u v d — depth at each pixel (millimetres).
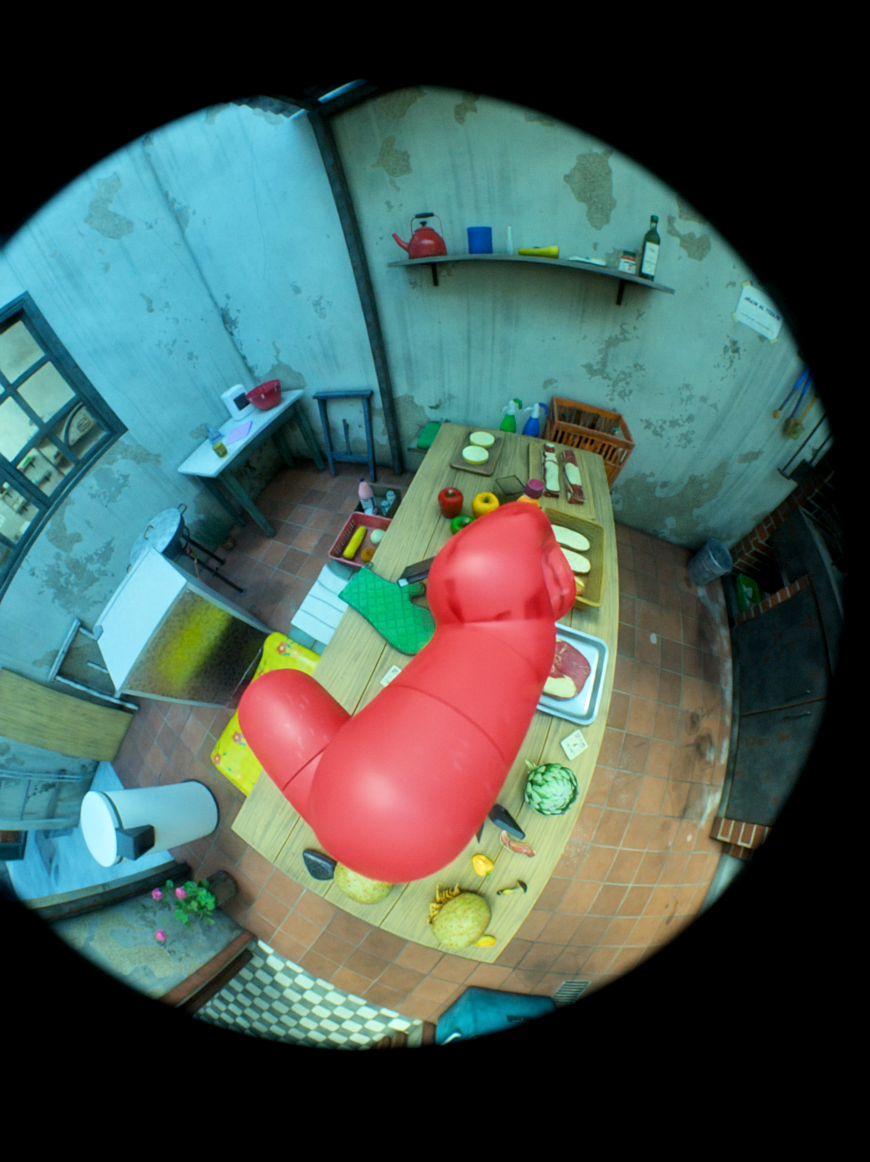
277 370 1673
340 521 1926
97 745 1116
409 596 678
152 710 1408
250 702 165
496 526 156
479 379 1190
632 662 971
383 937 531
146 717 1385
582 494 679
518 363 1009
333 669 636
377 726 91
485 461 878
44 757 779
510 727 90
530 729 460
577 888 465
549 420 1146
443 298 892
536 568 136
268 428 1636
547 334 812
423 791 66
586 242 379
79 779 977
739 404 385
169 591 772
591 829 623
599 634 517
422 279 842
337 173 406
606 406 916
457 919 210
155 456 1383
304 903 681
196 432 1594
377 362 1292
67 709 964
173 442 1465
